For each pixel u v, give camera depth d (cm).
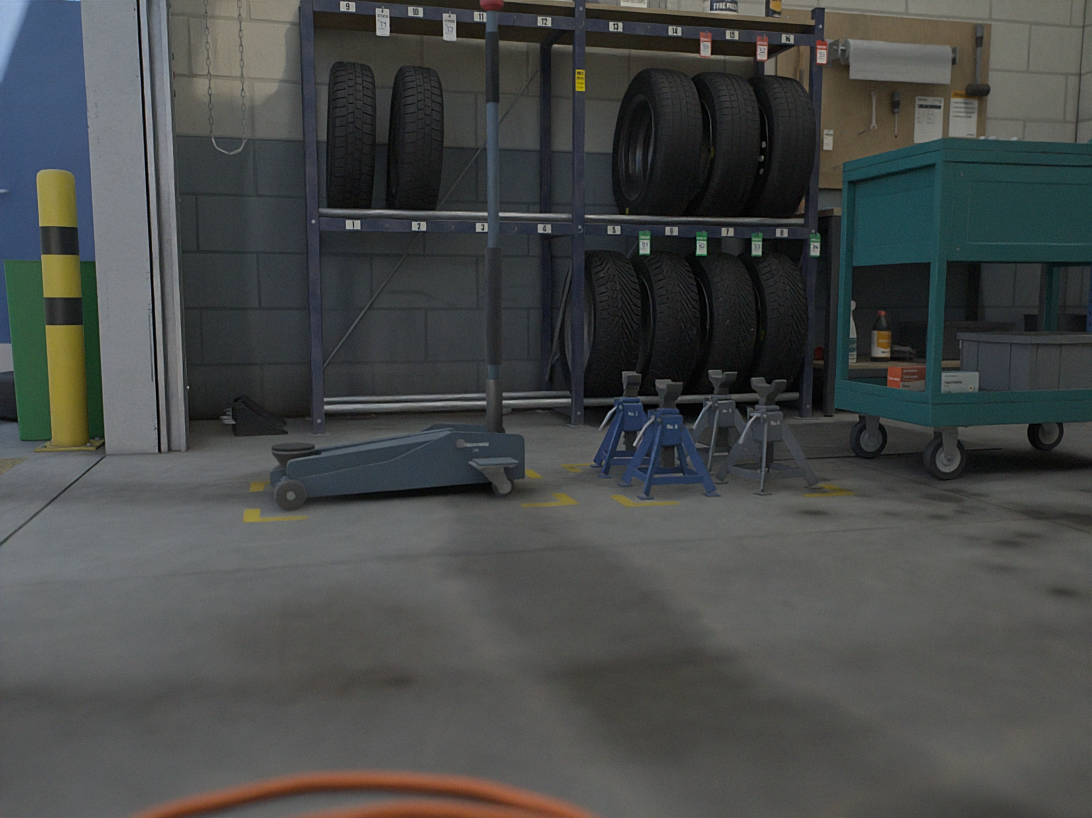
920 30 459.9
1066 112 486.8
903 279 474.5
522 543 200.6
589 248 433.5
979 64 464.3
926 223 266.4
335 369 411.6
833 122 453.9
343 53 398.9
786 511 230.9
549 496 247.9
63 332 319.7
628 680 129.0
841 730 114.5
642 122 409.1
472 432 247.4
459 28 393.2
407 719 117.2
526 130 420.8
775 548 196.9
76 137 538.6
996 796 99.7
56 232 315.9
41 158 536.0
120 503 239.7
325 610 157.8
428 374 421.8
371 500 243.0
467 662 135.3
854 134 457.3
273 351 404.6
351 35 398.9
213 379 399.9
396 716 118.0
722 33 379.2
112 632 147.8
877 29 454.4
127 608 159.1
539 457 308.3
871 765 106.0
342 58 399.0
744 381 408.1
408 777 100.1
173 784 101.9
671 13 373.8
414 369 420.0
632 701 122.4
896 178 278.7
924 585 172.0
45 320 321.0
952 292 482.1
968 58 467.7
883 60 445.5
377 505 237.1
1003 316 490.9
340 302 409.1
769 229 393.0
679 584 172.1
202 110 388.0
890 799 98.9
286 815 95.7
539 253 428.1
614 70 427.6
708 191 383.8
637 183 412.6
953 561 187.7
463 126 414.0
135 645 142.3
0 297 539.1
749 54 435.2
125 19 301.2
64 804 98.1
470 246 420.2
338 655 138.0
